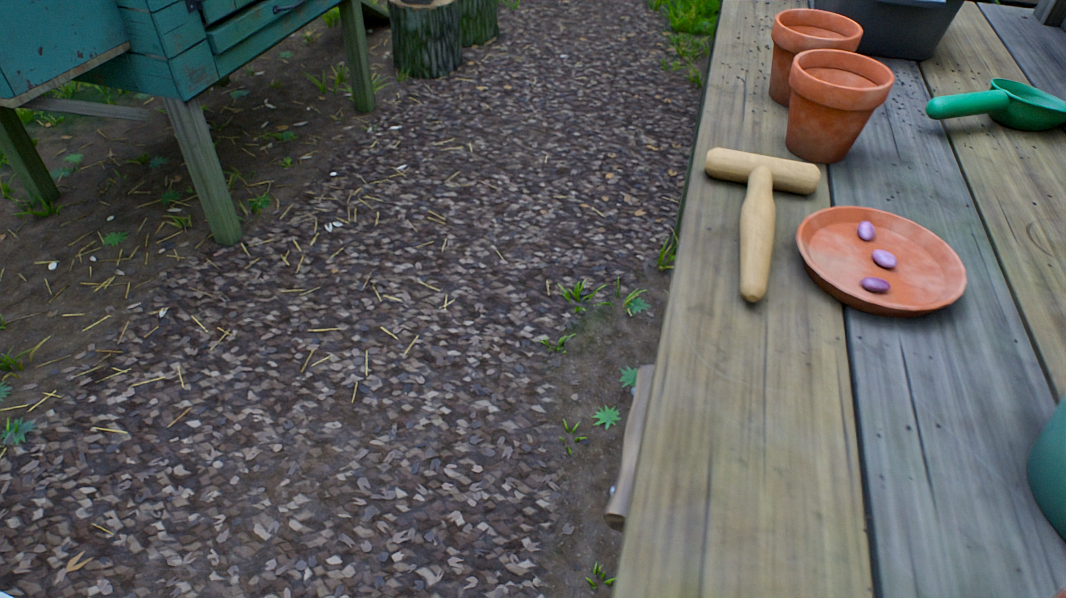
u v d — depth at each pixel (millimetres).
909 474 432
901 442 451
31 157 1952
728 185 689
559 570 1238
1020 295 574
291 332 1672
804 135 716
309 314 1723
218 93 2633
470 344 1664
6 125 1862
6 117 1858
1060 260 615
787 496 416
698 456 436
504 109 2632
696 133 1716
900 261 586
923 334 532
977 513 413
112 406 1478
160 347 1614
